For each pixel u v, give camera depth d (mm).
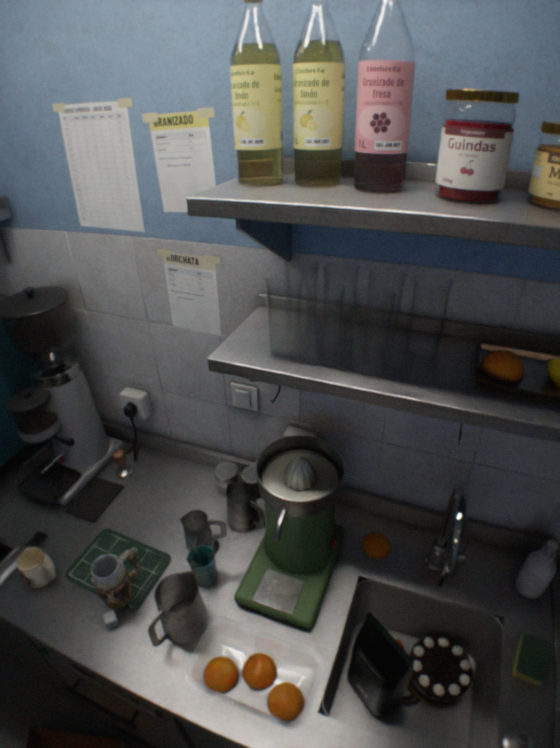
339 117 675
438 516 1166
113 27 834
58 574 1094
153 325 1218
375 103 605
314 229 912
